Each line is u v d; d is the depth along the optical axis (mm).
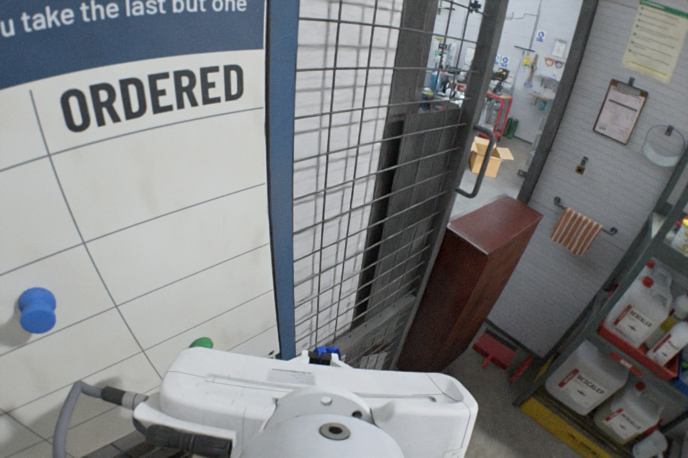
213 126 188
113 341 206
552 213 1434
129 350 221
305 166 409
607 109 1075
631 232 1157
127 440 417
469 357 1743
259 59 184
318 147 407
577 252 1320
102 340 199
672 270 1042
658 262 1087
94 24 113
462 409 159
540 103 5102
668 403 1126
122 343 213
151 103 154
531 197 1495
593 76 1077
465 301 1121
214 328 280
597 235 1287
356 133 440
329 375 203
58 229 146
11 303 138
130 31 127
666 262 792
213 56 164
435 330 1301
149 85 148
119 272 188
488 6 445
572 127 1227
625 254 1176
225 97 183
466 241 1016
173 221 201
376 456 100
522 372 1649
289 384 182
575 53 1061
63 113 123
